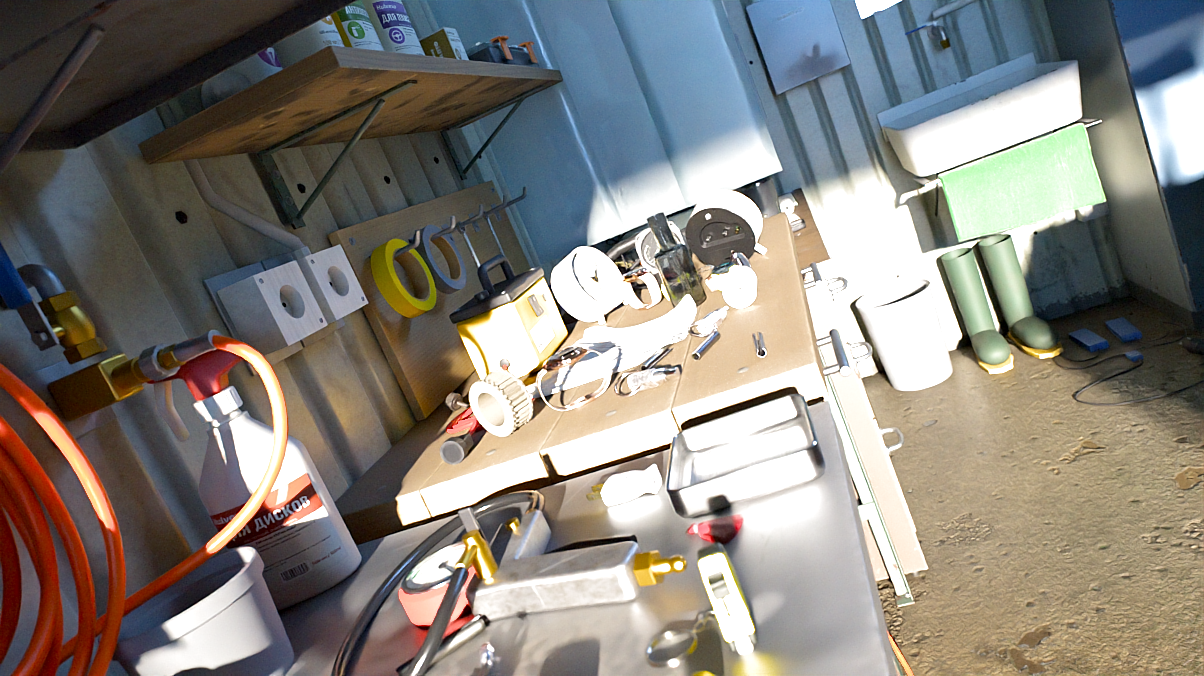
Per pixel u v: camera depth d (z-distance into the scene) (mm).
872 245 2873
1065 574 1621
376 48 969
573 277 1217
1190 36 2112
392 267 1077
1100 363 2384
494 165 1778
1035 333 2553
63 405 631
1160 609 1447
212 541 600
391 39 1037
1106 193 2618
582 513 645
